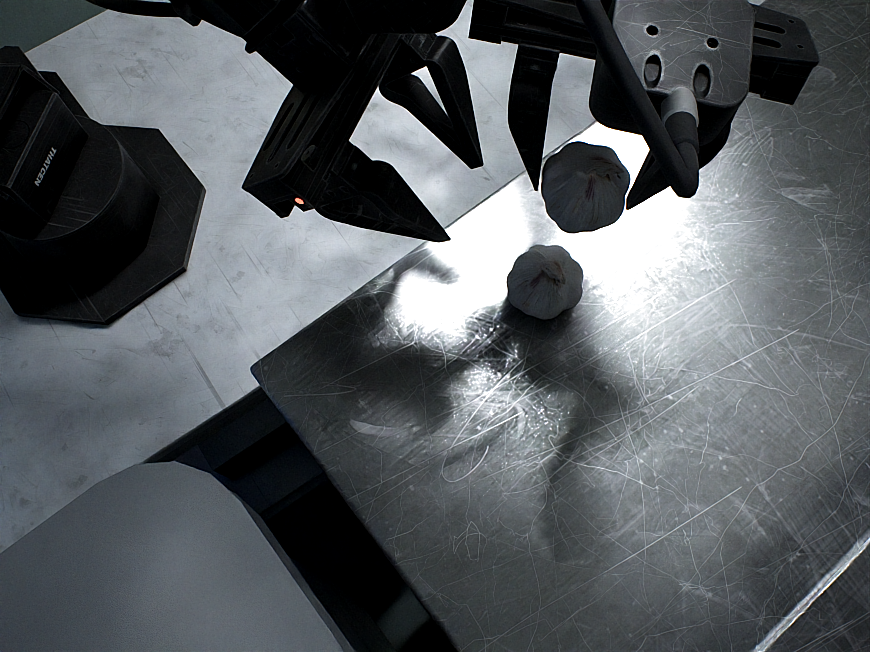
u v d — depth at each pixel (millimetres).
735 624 419
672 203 519
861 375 473
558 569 431
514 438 459
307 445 459
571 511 443
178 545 379
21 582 373
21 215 566
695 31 226
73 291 629
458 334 484
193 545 382
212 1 303
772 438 459
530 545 436
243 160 686
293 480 1070
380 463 454
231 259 649
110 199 578
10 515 569
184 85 717
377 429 462
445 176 679
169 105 709
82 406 601
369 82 353
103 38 740
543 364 477
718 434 460
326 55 325
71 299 626
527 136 350
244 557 390
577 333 484
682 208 518
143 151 679
